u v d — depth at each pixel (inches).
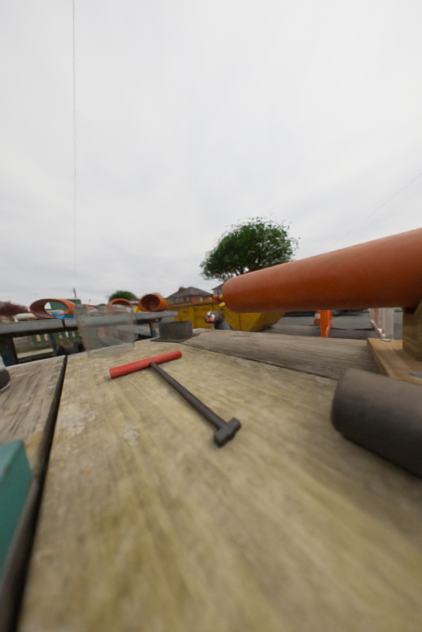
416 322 5.53
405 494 2.30
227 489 2.53
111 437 3.80
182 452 3.25
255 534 2.01
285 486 2.51
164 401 5.16
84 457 3.30
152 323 35.65
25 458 2.56
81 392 6.22
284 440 3.36
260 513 2.21
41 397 6.06
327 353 8.66
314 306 7.57
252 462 2.94
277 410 4.32
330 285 6.34
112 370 7.28
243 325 97.87
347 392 2.94
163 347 13.16
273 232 284.76
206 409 4.24
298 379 5.98
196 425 3.98
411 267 4.77
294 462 2.88
